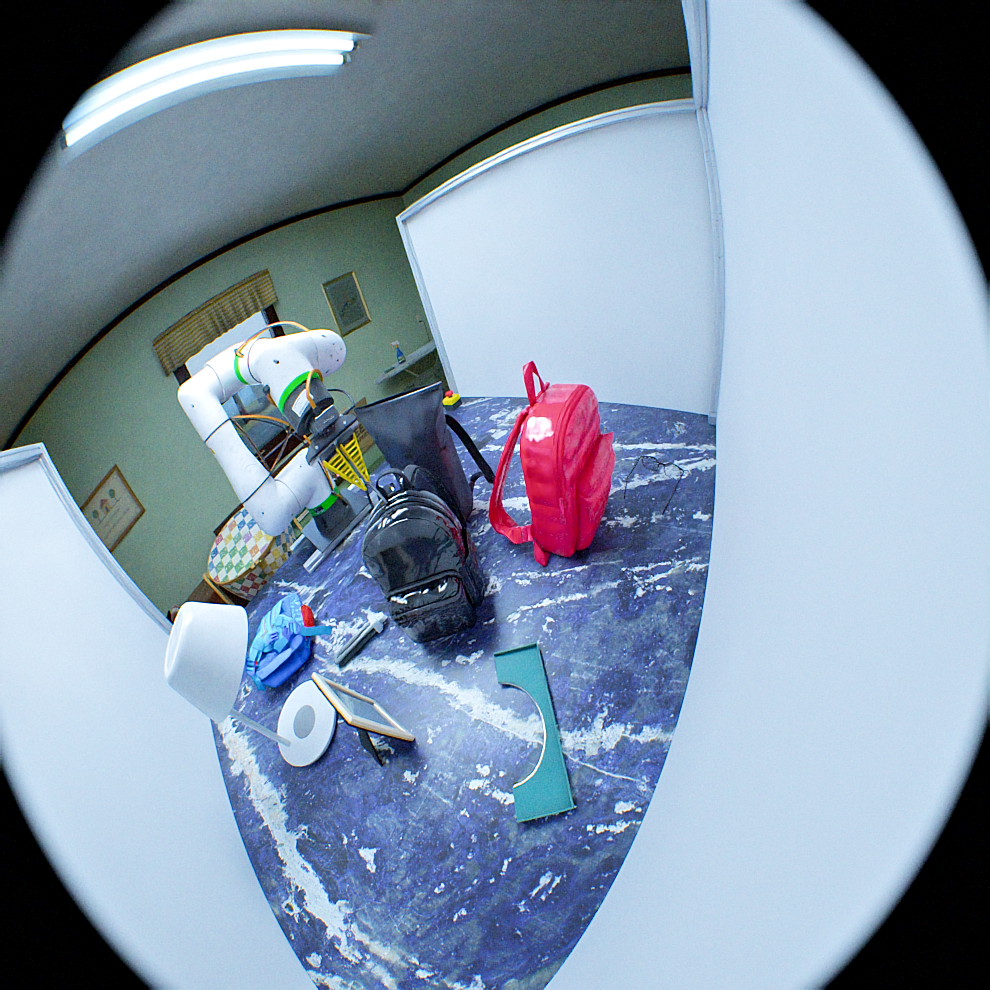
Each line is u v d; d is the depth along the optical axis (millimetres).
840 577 74
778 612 139
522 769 399
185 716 467
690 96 850
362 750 475
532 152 676
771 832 54
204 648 310
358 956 191
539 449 532
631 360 953
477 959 192
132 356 1159
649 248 690
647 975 51
